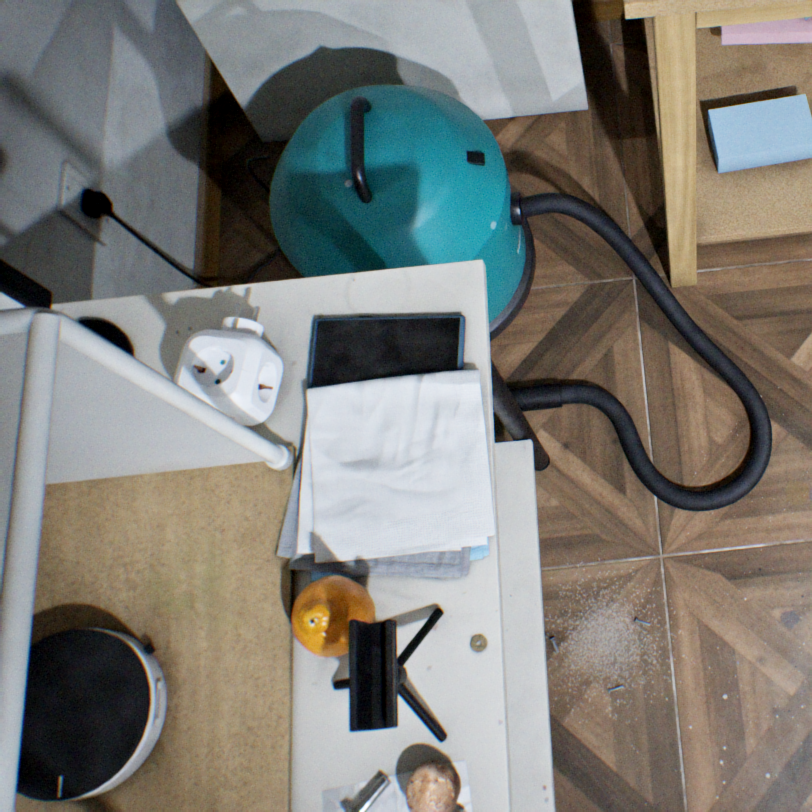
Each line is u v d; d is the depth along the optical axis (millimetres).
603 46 2069
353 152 1437
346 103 1526
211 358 1027
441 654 987
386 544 1009
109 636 954
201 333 1021
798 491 1772
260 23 1744
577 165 1983
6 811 570
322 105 1540
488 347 1095
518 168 1984
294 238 1524
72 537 1021
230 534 1019
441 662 985
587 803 1620
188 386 1000
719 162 1736
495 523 1028
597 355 1858
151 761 953
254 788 944
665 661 1687
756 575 1728
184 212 1839
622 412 1791
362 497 1024
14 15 1389
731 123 1746
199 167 1917
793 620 1704
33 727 929
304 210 1484
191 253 1850
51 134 1447
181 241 1815
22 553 612
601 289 1900
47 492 1036
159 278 1720
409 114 1513
